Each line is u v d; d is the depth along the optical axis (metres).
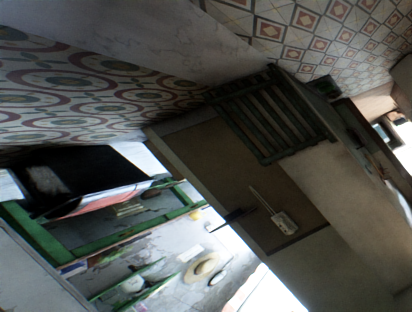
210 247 2.088
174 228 1.928
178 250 1.837
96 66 0.545
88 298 1.268
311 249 1.065
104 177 0.872
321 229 1.078
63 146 0.829
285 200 1.050
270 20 0.652
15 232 0.983
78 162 0.842
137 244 1.631
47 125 0.677
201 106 0.994
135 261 1.555
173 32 0.545
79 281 1.282
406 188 2.184
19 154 0.759
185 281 1.715
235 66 0.806
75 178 0.802
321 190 0.945
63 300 0.969
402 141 6.843
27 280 0.927
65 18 0.411
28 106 0.574
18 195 1.079
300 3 0.637
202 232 2.121
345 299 1.087
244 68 0.845
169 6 0.476
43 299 0.928
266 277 2.392
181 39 0.577
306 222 1.064
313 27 0.779
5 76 0.470
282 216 1.011
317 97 1.454
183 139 0.978
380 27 1.003
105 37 0.482
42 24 0.405
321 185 0.946
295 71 1.068
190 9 0.504
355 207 0.970
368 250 0.973
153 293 1.465
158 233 1.797
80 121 0.727
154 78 0.679
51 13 0.394
